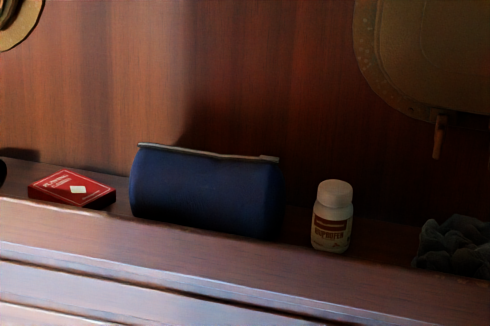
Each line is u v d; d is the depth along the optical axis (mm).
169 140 1267
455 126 1152
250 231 1143
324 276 1068
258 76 1195
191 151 1153
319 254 1059
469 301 1034
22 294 1433
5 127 1325
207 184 1139
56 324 1440
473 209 1196
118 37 1223
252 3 1157
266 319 1338
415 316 1059
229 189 1130
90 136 1296
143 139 1277
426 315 1055
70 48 1248
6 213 1146
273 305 1335
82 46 1242
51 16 1235
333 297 1077
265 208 1126
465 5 1052
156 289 1369
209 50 1198
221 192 1134
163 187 1146
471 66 1079
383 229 1205
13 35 1254
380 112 1174
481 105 1098
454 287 1031
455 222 1154
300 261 1068
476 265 1069
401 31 1085
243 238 1080
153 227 1100
